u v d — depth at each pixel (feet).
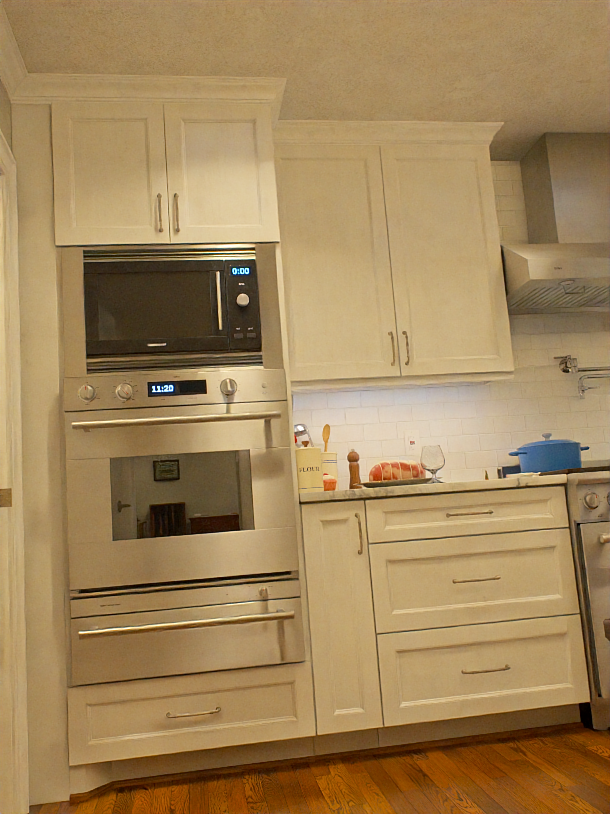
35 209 8.785
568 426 11.492
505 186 11.964
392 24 8.449
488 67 9.426
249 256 9.520
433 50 8.988
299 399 10.930
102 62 8.738
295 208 10.294
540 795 7.065
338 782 7.809
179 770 8.323
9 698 7.499
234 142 9.242
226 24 8.236
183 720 8.129
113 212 8.879
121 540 8.192
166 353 8.705
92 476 8.249
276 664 8.370
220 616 8.261
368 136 10.595
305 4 8.010
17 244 8.488
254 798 7.538
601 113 10.778
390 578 8.694
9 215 8.313
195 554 8.285
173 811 7.357
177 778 8.270
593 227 11.058
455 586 8.801
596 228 11.063
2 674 7.523
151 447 8.392
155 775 8.278
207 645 8.194
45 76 8.872
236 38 8.488
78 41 8.333
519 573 8.940
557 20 8.600
